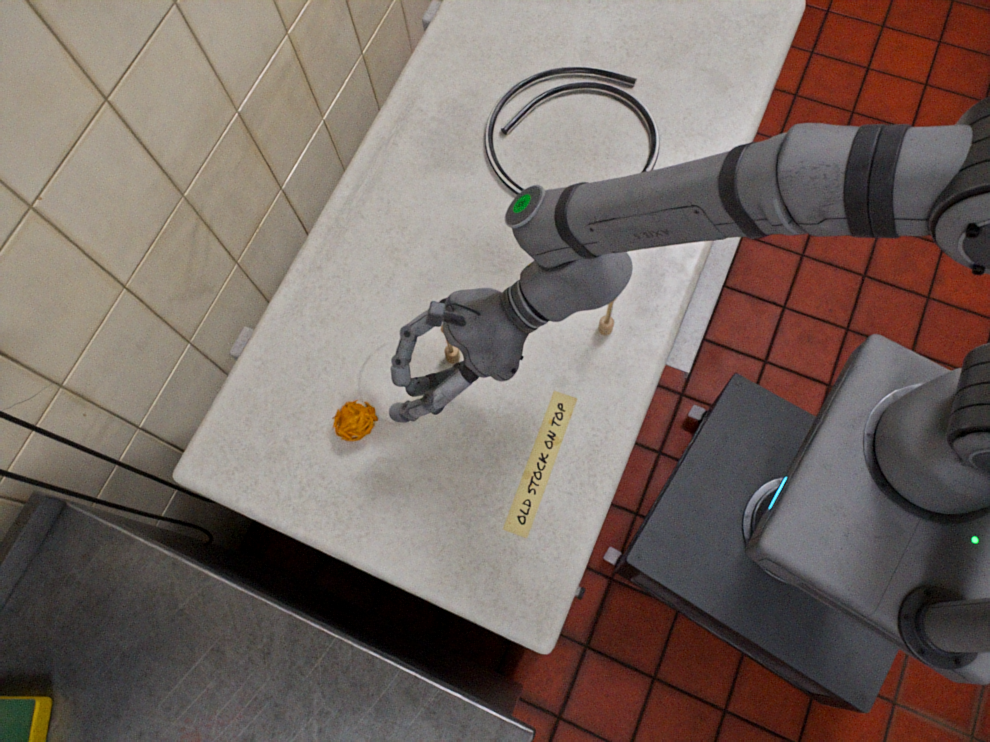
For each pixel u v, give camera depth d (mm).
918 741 1628
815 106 2168
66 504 1031
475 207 1153
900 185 515
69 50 821
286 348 1096
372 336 1094
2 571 962
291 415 1062
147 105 953
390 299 1111
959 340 1914
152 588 986
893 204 526
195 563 1000
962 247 507
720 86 1196
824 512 917
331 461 1036
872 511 914
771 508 951
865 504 917
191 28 978
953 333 1921
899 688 1665
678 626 1735
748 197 587
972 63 2181
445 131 1202
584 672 1716
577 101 1204
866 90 2174
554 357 1065
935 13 2247
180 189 1072
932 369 967
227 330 1323
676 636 1728
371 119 1534
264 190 1269
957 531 900
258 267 1341
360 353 1086
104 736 930
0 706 907
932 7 2254
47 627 978
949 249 520
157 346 1155
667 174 654
